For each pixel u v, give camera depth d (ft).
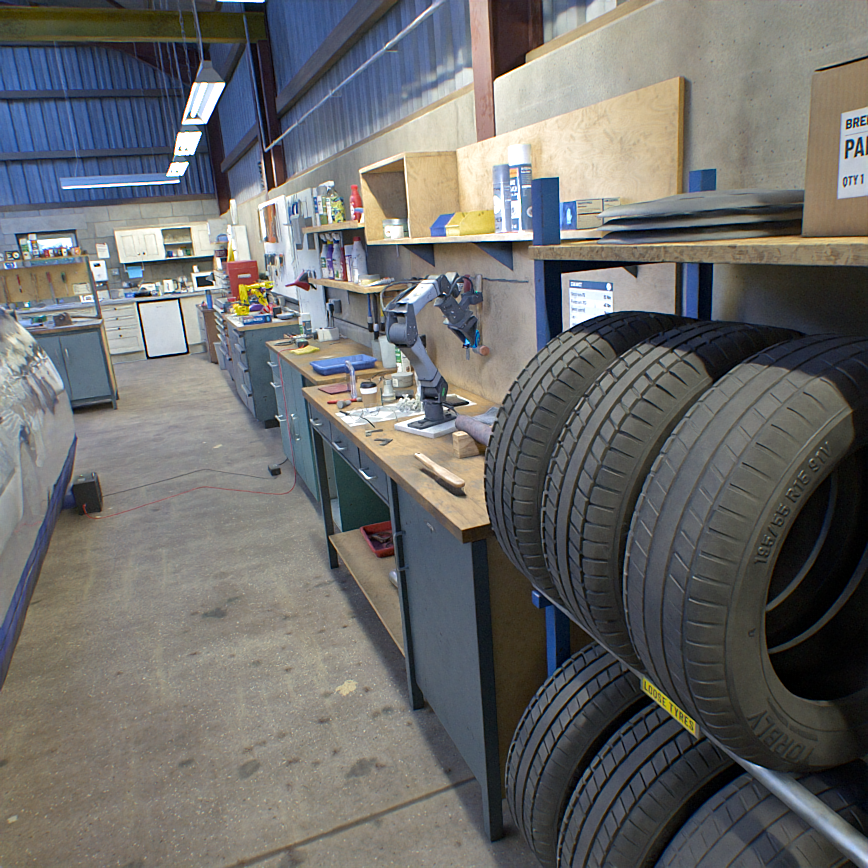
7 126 31.836
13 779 7.099
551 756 4.480
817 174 2.787
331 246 13.579
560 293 4.383
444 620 6.254
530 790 4.555
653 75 5.179
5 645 7.437
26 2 31.005
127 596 10.732
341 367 11.200
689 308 4.891
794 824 3.333
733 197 3.250
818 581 3.857
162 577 11.268
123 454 18.353
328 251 13.594
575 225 5.441
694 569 2.619
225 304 23.186
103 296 34.358
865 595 3.764
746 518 2.528
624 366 3.476
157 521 13.620
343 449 8.430
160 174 32.073
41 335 22.375
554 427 3.789
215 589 10.737
